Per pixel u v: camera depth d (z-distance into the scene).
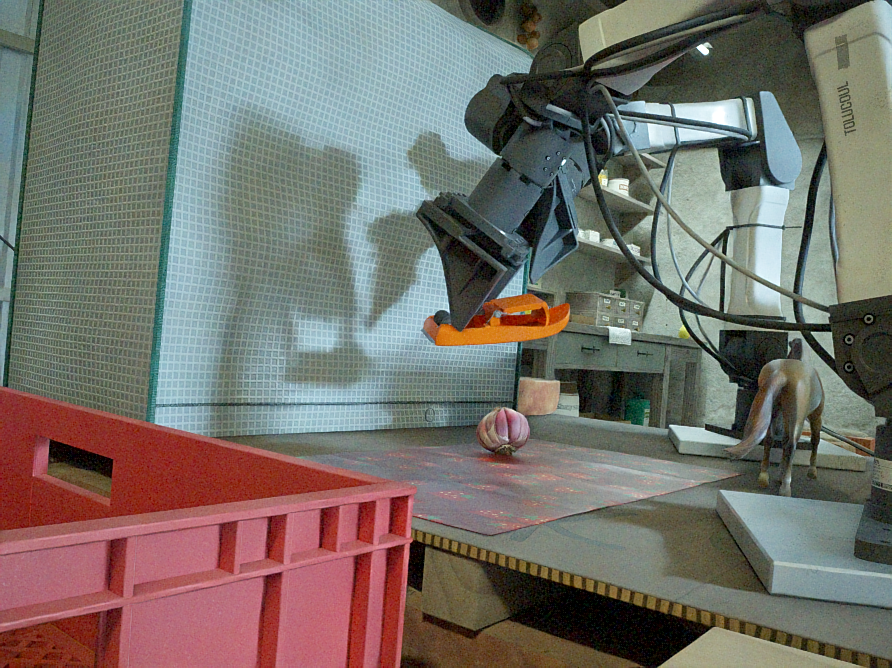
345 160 0.910
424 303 1.027
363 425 0.952
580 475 0.742
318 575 0.319
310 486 0.375
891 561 0.403
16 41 2.156
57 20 0.907
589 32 0.674
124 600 0.241
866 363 0.477
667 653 0.448
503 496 0.599
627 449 0.991
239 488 0.409
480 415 1.131
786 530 0.475
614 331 3.727
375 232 0.947
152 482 0.460
